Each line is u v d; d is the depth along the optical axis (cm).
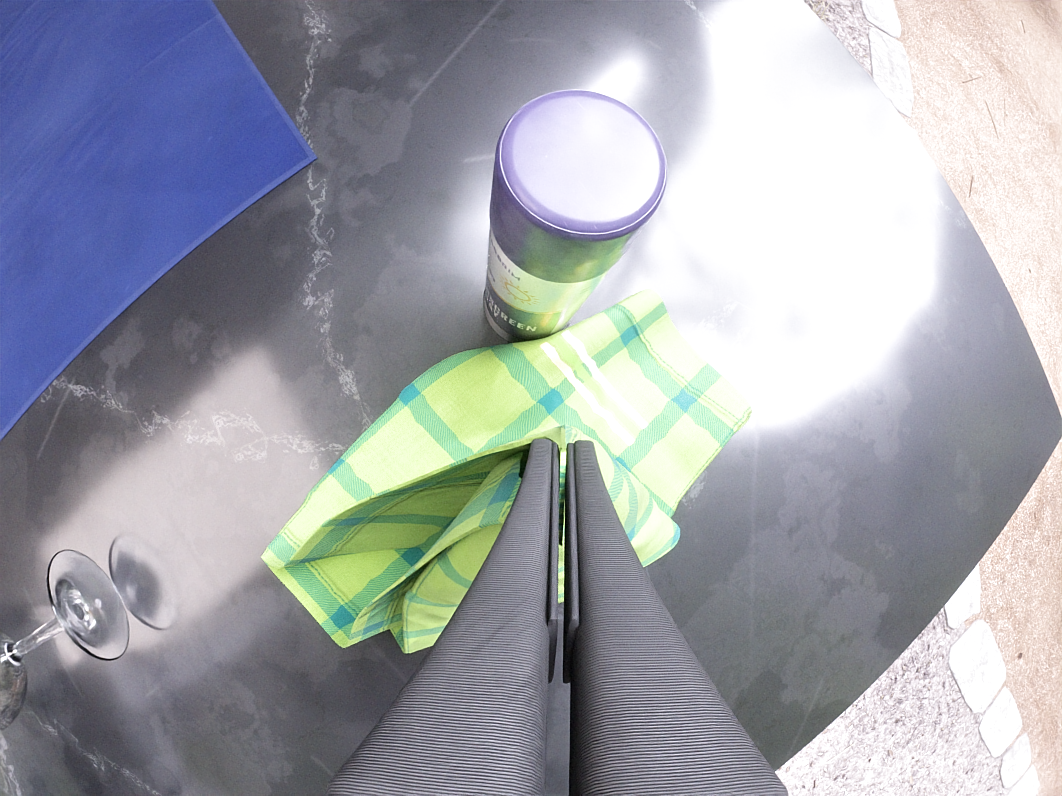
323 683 30.1
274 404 31.1
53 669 27.9
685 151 34.5
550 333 29.9
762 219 34.6
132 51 31.3
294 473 30.9
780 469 33.6
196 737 28.9
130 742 28.2
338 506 30.8
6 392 28.9
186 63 31.7
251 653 29.8
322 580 30.5
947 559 34.5
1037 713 122.4
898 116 36.9
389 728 5.2
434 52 33.4
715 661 32.4
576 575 7.4
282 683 29.9
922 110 130.3
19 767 26.3
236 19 32.3
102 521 29.3
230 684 29.5
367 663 30.5
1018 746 120.3
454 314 32.4
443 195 32.8
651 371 32.7
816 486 33.8
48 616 28.2
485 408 30.2
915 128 129.2
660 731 5.2
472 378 30.4
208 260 31.2
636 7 35.1
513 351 29.9
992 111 135.0
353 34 33.0
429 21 33.6
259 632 30.0
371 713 30.3
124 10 31.4
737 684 32.4
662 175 15.7
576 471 9.4
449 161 33.0
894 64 130.1
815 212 35.1
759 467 33.5
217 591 29.9
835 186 35.5
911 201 36.2
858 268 35.2
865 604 33.6
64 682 27.9
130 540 29.5
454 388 30.7
